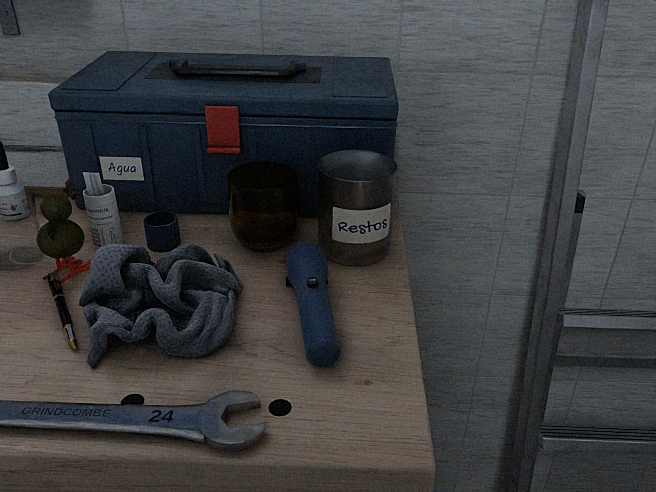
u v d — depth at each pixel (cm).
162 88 71.5
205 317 55.9
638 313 95.4
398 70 91.4
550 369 105.0
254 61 82.5
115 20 89.1
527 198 101.3
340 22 88.1
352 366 53.7
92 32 90.1
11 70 93.5
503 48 89.1
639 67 89.8
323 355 52.5
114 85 71.8
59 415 47.1
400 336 57.3
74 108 70.4
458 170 99.2
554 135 95.6
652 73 90.1
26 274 65.3
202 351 54.2
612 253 106.2
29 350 54.9
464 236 105.5
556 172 90.4
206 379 52.1
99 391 50.7
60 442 46.1
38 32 90.4
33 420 46.7
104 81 73.1
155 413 47.5
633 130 94.7
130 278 58.5
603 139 95.6
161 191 75.6
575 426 105.2
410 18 87.4
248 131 70.9
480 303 112.7
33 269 66.1
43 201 61.8
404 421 48.3
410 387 51.6
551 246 91.6
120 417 47.1
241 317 59.4
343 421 48.3
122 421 46.7
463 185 100.6
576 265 107.7
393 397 50.6
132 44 90.8
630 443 99.1
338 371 53.1
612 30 87.3
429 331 116.6
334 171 69.7
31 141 90.2
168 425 46.5
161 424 46.6
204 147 72.3
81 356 54.3
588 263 107.4
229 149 71.0
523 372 121.0
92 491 47.1
